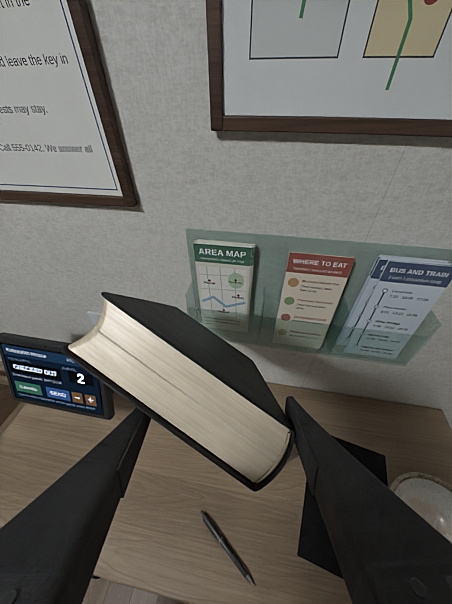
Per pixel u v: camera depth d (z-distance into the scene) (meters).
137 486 0.498
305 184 0.318
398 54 0.219
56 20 0.244
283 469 0.520
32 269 0.534
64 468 0.522
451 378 0.532
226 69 0.248
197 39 0.243
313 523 0.453
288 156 0.300
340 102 0.249
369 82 0.235
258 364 0.631
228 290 0.442
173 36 0.244
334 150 0.287
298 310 0.429
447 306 0.407
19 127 0.323
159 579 0.401
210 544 0.433
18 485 0.498
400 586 0.070
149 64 0.263
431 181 0.290
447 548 0.080
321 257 0.359
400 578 0.072
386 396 0.628
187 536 0.441
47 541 0.080
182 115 0.290
